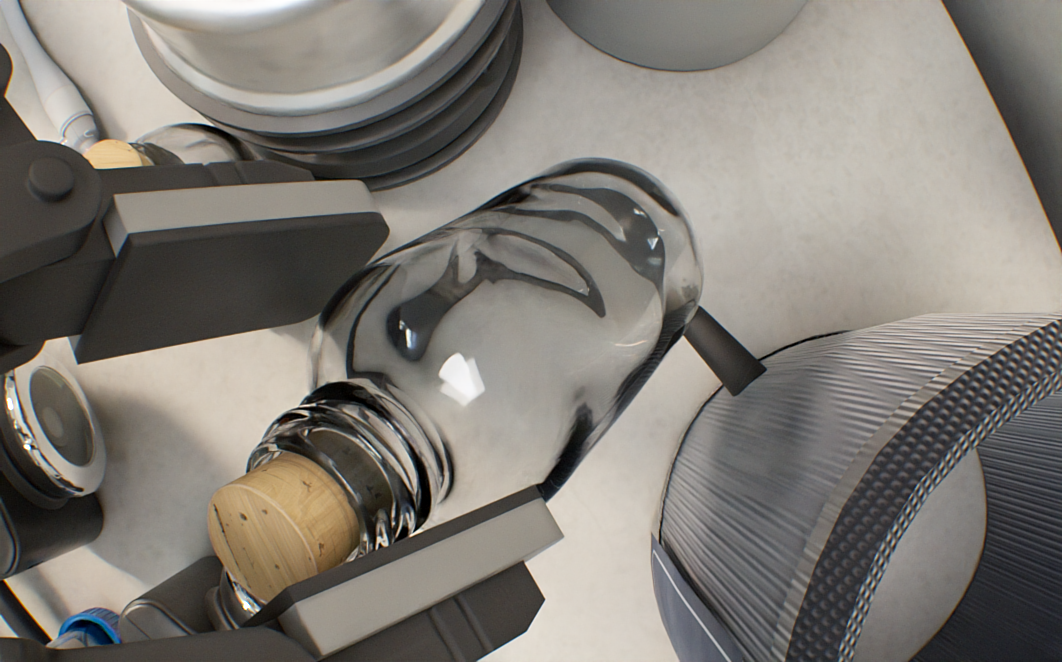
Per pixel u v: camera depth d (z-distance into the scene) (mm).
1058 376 115
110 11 242
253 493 87
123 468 246
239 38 138
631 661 251
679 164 248
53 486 206
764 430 173
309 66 157
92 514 237
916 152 249
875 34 248
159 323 98
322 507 90
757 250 249
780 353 237
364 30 150
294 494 88
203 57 152
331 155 222
